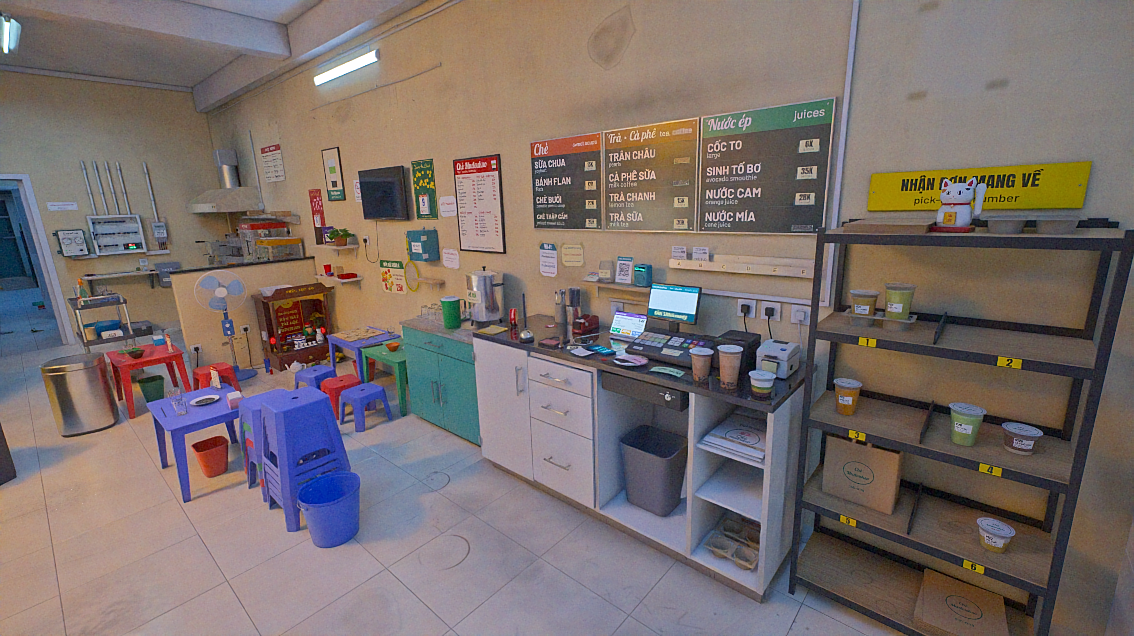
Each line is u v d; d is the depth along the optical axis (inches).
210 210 243.38
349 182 184.27
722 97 86.77
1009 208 64.67
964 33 64.80
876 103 72.29
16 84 227.89
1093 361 54.76
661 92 94.22
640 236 103.49
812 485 80.19
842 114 74.81
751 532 87.07
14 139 229.36
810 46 76.46
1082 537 66.70
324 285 206.20
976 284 68.71
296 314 216.25
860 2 71.36
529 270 128.16
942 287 71.26
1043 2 59.83
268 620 79.86
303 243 224.49
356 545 96.18
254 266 202.54
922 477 77.56
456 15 128.12
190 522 105.56
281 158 221.51
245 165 254.87
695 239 95.28
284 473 98.75
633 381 84.94
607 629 75.60
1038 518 69.28
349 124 175.90
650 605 79.65
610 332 105.56
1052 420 66.32
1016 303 66.39
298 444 100.53
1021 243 54.55
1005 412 69.34
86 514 110.10
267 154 231.52
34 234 240.85
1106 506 64.59
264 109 224.25
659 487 92.43
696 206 93.11
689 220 94.59
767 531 74.59
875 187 73.82
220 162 255.69
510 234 130.39
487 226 135.16
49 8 139.82
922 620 69.64
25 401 178.26
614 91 101.04
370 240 182.13
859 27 71.97
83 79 242.45
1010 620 70.75
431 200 151.14
